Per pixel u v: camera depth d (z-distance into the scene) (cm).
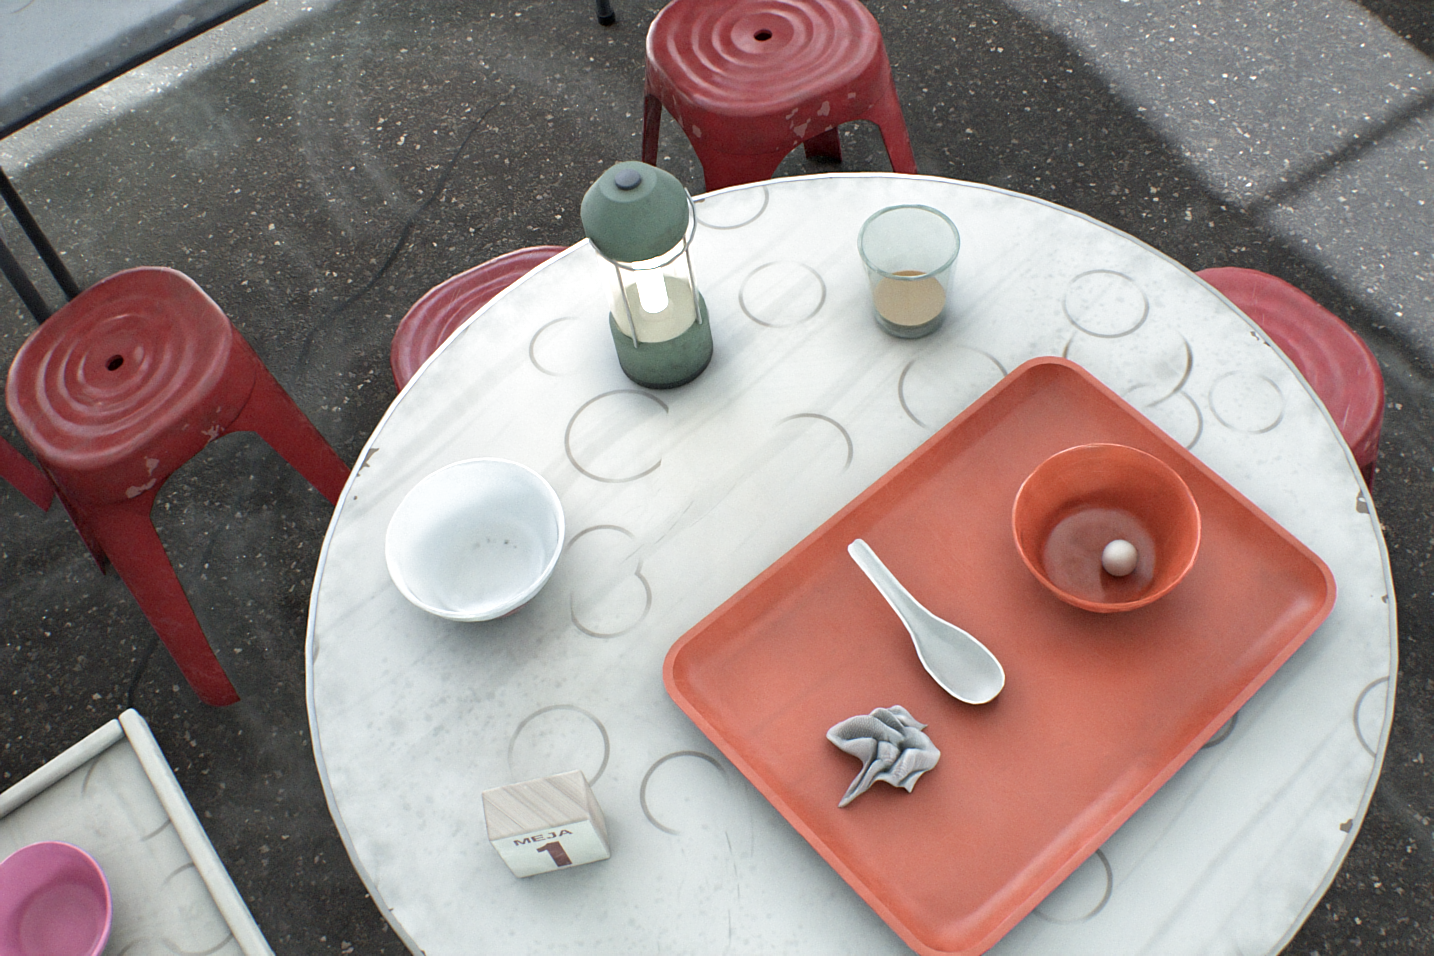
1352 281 209.1
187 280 171.4
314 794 181.7
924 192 127.2
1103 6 246.9
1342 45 236.9
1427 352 200.8
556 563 104.9
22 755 188.4
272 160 246.9
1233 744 96.9
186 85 261.6
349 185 241.1
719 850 97.0
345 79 256.4
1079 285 119.9
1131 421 109.6
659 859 97.1
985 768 97.8
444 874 97.9
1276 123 228.0
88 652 196.5
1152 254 120.9
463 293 165.4
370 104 251.8
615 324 115.2
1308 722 97.1
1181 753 94.5
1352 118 227.3
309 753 185.0
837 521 107.1
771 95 177.4
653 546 110.5
